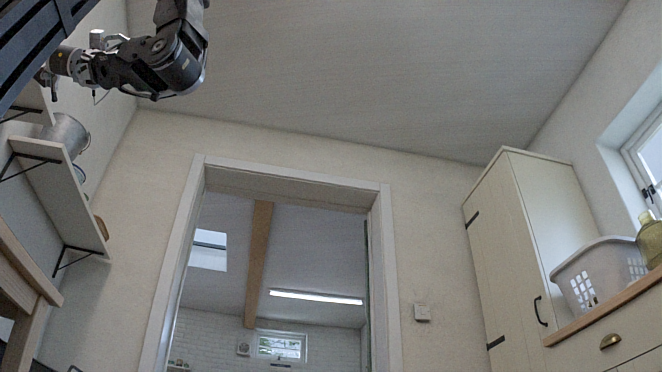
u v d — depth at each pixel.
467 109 2.454
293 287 4.913
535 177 2.029
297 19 1.995
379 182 2.518
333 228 3.858
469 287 2.174
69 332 1.479
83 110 1.664
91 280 1.664
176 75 0.525
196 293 5.180
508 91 2.332
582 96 2.164
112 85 0.564
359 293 5.038
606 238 1.266
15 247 0.586
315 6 1.938
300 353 5.769
